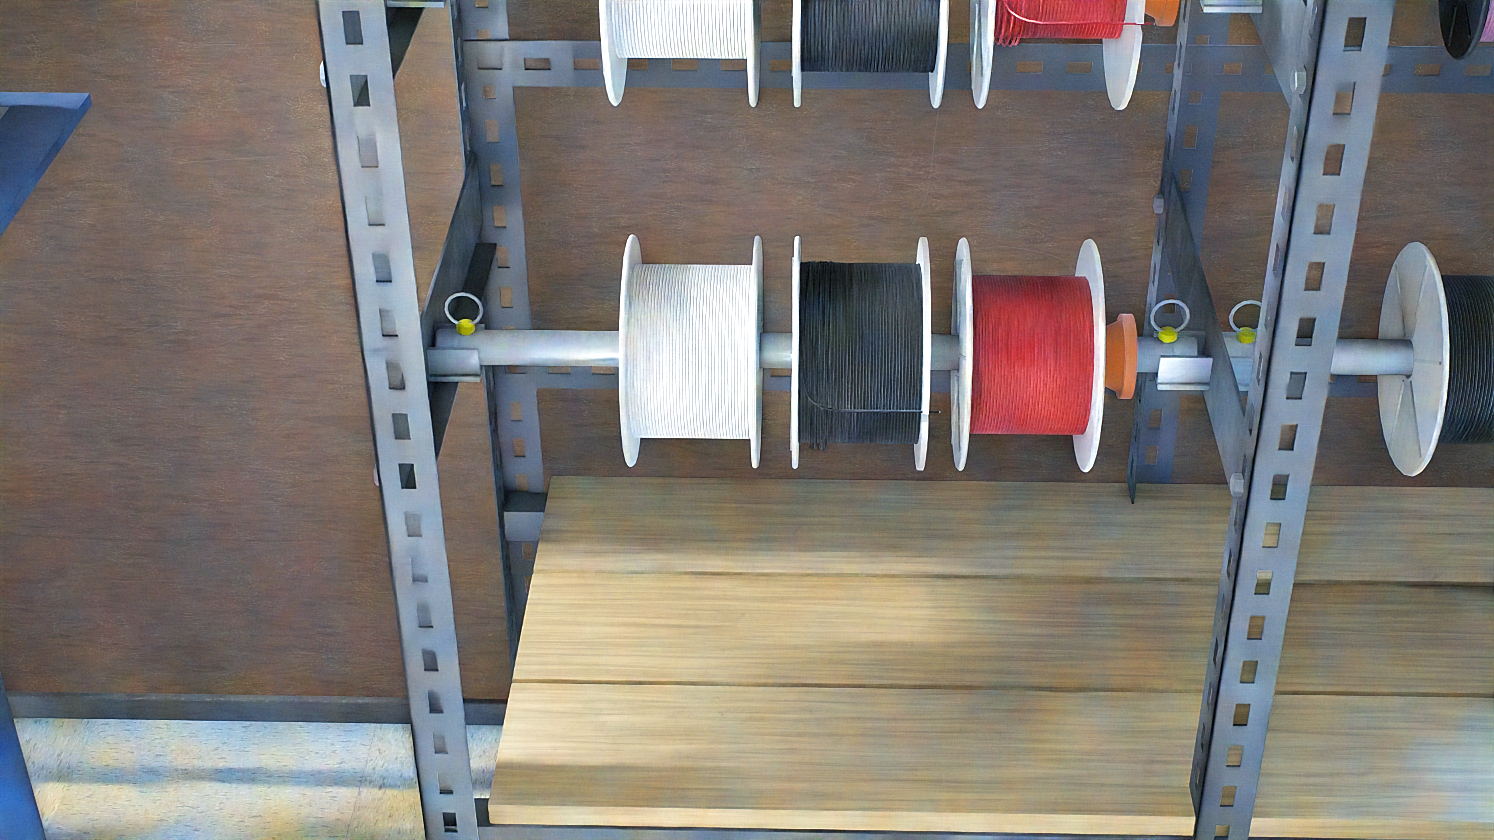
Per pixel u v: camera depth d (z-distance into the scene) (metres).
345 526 1.970
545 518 1.768
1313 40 1.145
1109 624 1.647
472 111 1.632
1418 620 1.649
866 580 1.695
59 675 2.086
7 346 1.867
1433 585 1.686
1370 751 1.524
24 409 1.905
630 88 1.708
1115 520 1.761
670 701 1.574
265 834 2.098
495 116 1.634
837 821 1.482
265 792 2.148
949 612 1.660
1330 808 1.475
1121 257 1.783
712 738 1.539
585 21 1.676
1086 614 1.657
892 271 1.432
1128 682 1.589
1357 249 1.772
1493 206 1.746
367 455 1.923
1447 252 1.771
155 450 1.927
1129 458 1.797
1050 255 1.784
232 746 2.206
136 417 1.907
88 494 1.958
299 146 1.747
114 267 1.818
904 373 1.400
